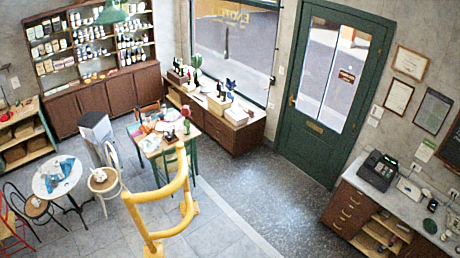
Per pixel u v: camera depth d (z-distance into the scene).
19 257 1.840
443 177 1.738
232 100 3.745
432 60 1.549
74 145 3.571
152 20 3.870
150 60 4.303
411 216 1.690
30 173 2.935
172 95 4.682
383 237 2.039
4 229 1.690
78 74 3.617
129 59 4.052
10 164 2.871
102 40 3.641
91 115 2.591
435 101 1.637
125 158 3.438
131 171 3.238
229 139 3.432
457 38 1.286
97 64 3.794
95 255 2.147
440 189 1.787
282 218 2.754
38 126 3.141
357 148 2.533
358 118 2.399
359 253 2.306
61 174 1.938
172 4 4.196
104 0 3.075
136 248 2.308
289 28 2.676
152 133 2.683
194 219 2.698
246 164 3.492
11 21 2.363
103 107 3.886
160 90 4.562
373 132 2.301
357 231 2.214
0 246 1.849
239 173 3.342
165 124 2.904
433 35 1.459
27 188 2.696
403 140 2.034
